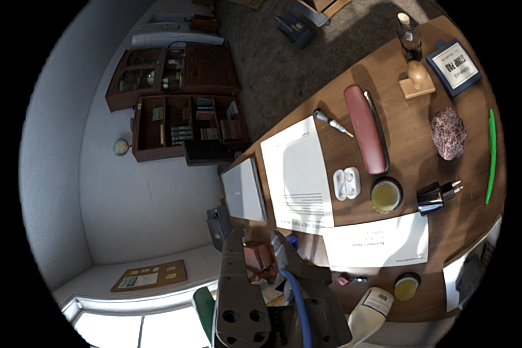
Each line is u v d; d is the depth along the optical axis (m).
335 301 0.055
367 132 0.176
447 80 0.060
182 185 1.673
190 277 0.778
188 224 1.588
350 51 0.718
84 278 0.363
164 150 1.401
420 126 0.135
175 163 1.687
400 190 0.171
